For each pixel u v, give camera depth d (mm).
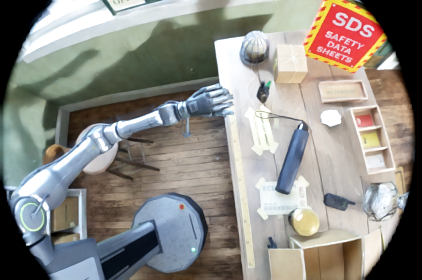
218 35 1183
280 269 507
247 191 677
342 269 563
